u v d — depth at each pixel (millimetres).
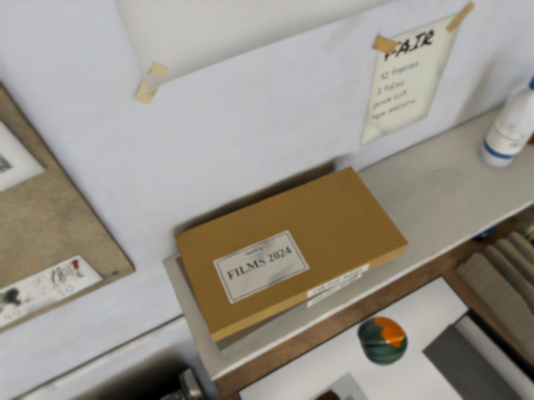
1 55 335
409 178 761
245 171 611
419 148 804
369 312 1121
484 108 843
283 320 596
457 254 1215
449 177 760
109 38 367
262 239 604
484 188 743
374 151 754
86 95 397
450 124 822
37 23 330
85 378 882
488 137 750
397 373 1029
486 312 1112
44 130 403
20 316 579
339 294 635
